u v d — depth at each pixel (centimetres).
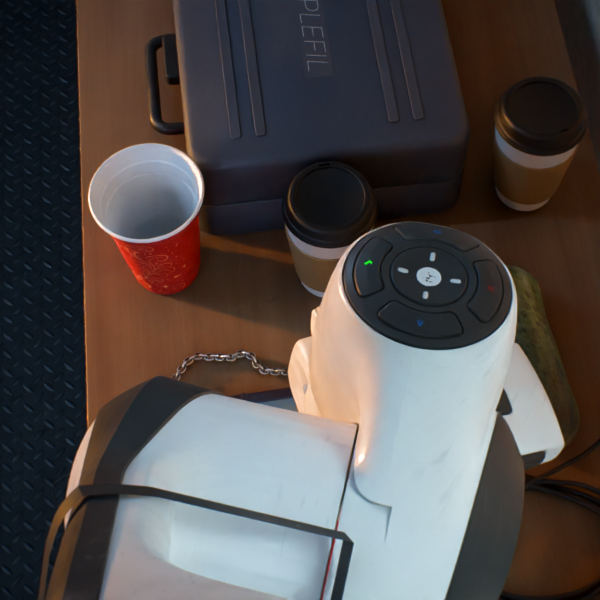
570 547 88.1
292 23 98.6
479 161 103.9
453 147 93.5
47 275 198.8
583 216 101.1
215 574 50.8
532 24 110.8
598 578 86.3
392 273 52.4
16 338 193.5
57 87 216.7
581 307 97.2
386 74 95.9
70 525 44.3
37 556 177.0
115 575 38.6
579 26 120.3
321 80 95.9
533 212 101.4
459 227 100.8
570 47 124.1
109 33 110.9
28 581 175.3
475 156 104.1
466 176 103.2
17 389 189.4
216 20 98.8
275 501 50.7
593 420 92.7
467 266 53.0
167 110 106.8
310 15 98.9
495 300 52.1
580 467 90.9
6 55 220.3
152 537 42.9
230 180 93.9
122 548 40.9
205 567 50.7
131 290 98.5
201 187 89.7
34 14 224.7
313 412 61.8
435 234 54.2
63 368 191.0
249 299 97.9
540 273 98.7
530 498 89.8
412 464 50.7
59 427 186.3
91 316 97.4
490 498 52.0
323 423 54.0
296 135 93.4
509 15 111.3
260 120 94.0
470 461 51.7
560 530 88.7
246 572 50.6
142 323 97.0
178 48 98.0
